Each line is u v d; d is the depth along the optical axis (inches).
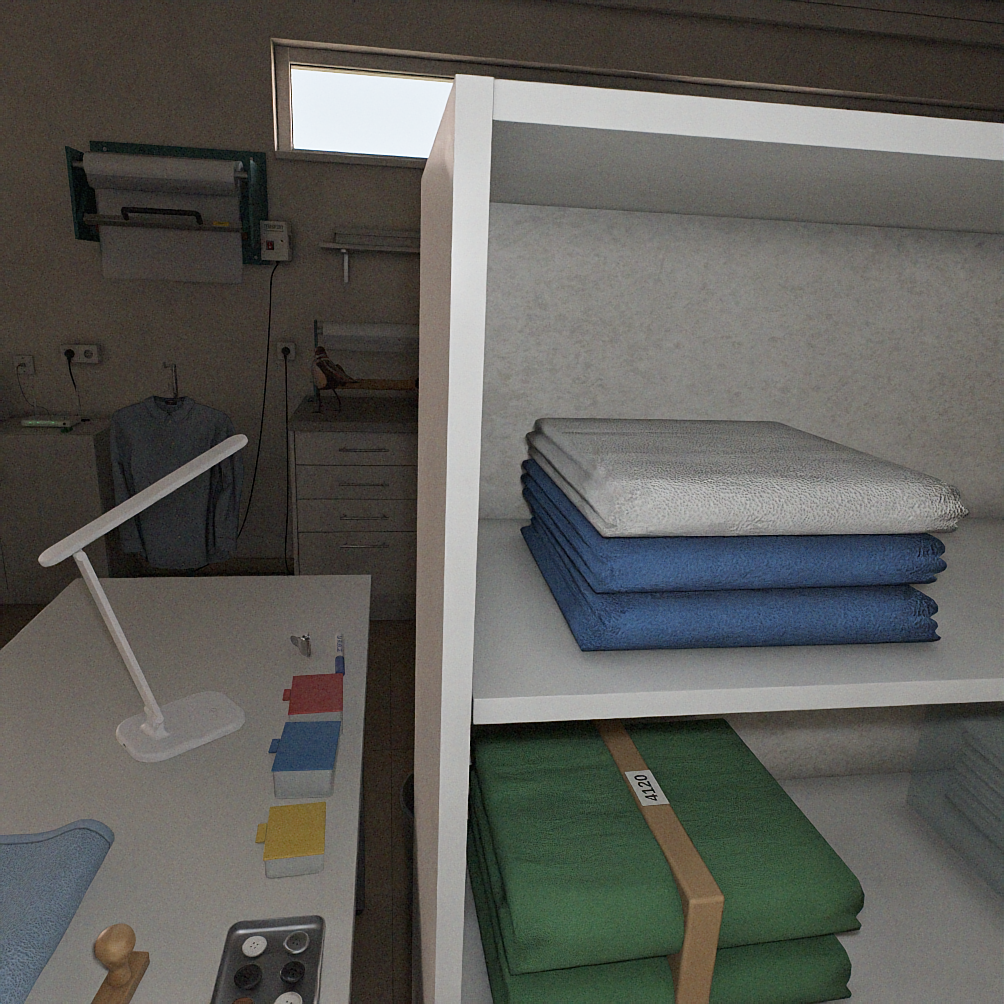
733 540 20.32
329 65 130.75
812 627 20.67
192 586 59.05
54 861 29.29
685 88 140.27
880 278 31.52
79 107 123.72
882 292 31.71
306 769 35.06
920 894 31.28
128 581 59.45
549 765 29.15
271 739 40.02
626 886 23.63
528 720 18.33
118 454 122.27
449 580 16.72
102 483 127.59
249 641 50.61
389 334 135.79
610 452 22.23
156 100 125.03
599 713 18.57
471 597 16.91
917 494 20.16
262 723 41.41
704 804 27.40
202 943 27.66
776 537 20.64
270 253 128.50
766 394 32.26
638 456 21.88
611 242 29.48
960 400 33.70
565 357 30.52
